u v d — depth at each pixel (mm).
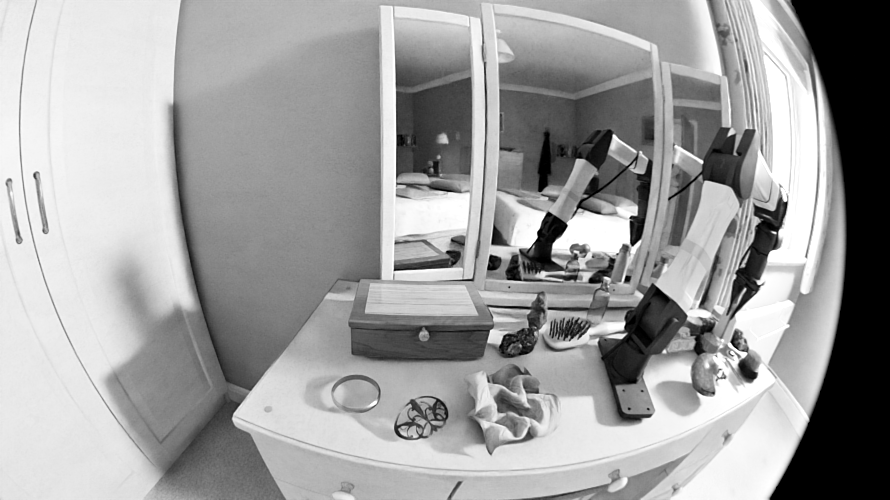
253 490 669
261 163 709
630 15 321
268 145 689
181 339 818
